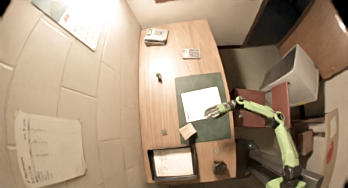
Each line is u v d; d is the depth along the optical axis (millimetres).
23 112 133
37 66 179
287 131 436
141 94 956
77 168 297
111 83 609
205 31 955
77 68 365
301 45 830
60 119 275
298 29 741
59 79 278
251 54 1564
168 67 953
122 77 734
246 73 1538
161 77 949
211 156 777
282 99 708
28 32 104
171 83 924
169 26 1036
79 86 378
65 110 303
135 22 978
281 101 720
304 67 603
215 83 859
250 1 705
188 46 956
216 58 892
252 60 1547
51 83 244
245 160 1130
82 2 302
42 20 142
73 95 346
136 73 965
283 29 1483
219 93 841
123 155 625
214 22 1120
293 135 1053
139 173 762
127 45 819
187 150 809
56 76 264
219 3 831
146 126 903
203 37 947
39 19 126
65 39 279
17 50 84
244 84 1520
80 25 339
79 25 334
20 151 97
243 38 1358
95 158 408
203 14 1008
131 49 889
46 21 161
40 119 194
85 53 404
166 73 947
